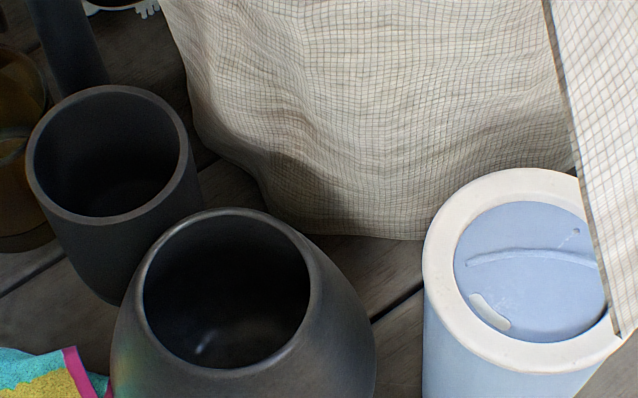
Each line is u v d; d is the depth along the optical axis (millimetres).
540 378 421
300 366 448
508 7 415
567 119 250
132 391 476
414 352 591
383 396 579
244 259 572
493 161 555
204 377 435
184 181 524
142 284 455
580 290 432
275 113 514
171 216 529
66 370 559
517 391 440
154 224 522
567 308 428
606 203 264
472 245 443
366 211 561
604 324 418
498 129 522
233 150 598
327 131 498
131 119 564
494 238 444
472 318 420
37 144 529
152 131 569
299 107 502
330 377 469
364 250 621
